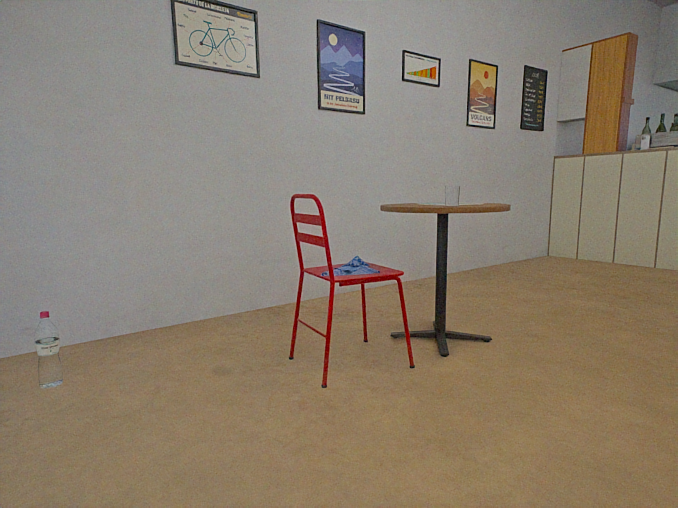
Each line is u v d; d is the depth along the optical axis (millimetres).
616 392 1816
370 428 1549
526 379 1934
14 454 1445
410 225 3919
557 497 1211
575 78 4944
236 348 2339
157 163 2600
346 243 3509
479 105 4286
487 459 1373
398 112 3682
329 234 3399
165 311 2723
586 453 1407
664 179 4385
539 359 2155
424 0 3713
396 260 3864
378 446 1442
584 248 5029
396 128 3689
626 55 4548
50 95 2268
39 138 2260
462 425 1565
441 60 3914
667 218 4396
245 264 3006
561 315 2882
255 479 1289
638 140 4681
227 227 2899
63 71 2290
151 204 2605
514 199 4833
